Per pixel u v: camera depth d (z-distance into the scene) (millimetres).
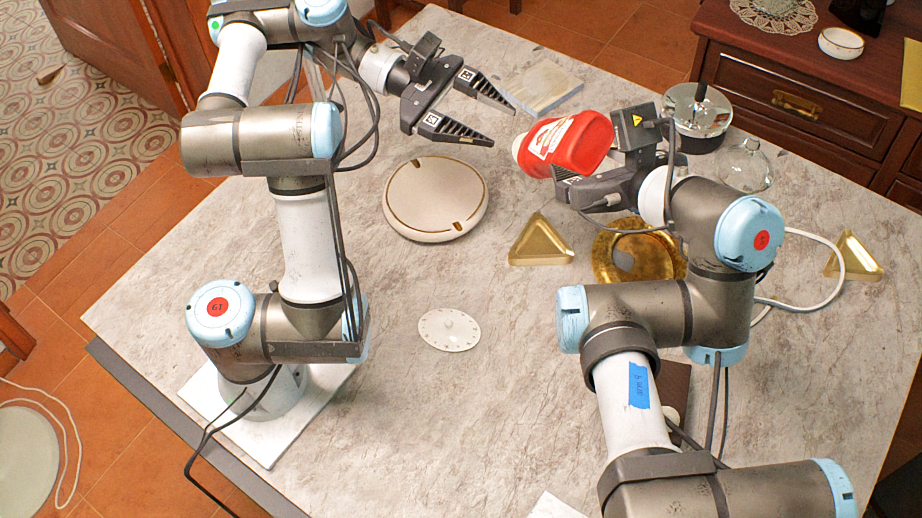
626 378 556
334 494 913
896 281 1041
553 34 2696
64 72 2800
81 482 1761
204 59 2150
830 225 1112
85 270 2175
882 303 1020
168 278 1132
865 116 1324
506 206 1174
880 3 1268
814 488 450
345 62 932
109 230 2266
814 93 1362
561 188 736
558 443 936
